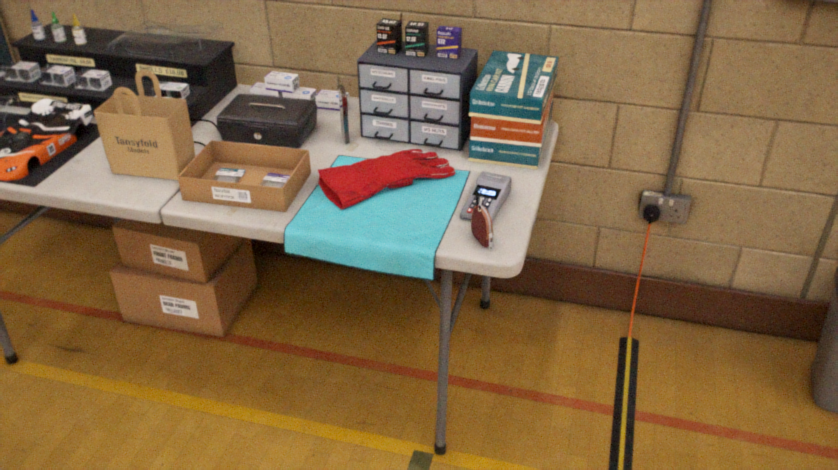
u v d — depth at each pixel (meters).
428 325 2.695
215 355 2.582
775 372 2.498
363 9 2.393
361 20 2.411
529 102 1.992
